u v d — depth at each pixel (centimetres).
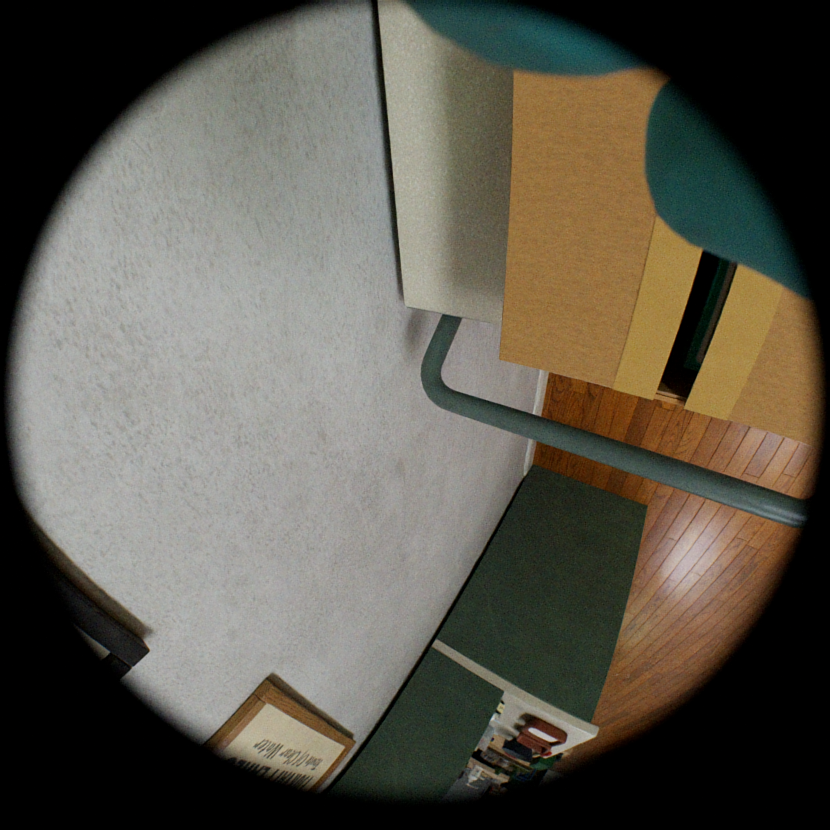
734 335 14.7
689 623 151.9
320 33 23.3
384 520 55.5
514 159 16.3
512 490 141.2
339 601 50.9
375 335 40.6
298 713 46.8
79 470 19.4
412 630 85.3
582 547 122.4
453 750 78.3
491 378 79.7
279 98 23.0
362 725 77.0
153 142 17.7
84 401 18.9
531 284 19.2
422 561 76.0
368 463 47.0
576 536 126.2
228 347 26.2
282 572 38.4
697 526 124.8
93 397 19.3
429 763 76.0
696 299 20.6
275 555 36.8
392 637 74.7
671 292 15.5
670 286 15.4
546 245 17.7
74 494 19.3
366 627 61.6
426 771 74.4
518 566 119.1
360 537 50.8
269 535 35.2
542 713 84.3
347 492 44.8
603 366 19.3
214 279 23.8
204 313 23.9
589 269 17.1
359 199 32.7
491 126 24.4
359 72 27.7
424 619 91.2
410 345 47.4
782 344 13.6
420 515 67.4
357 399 41.2
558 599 108.6
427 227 31.9
